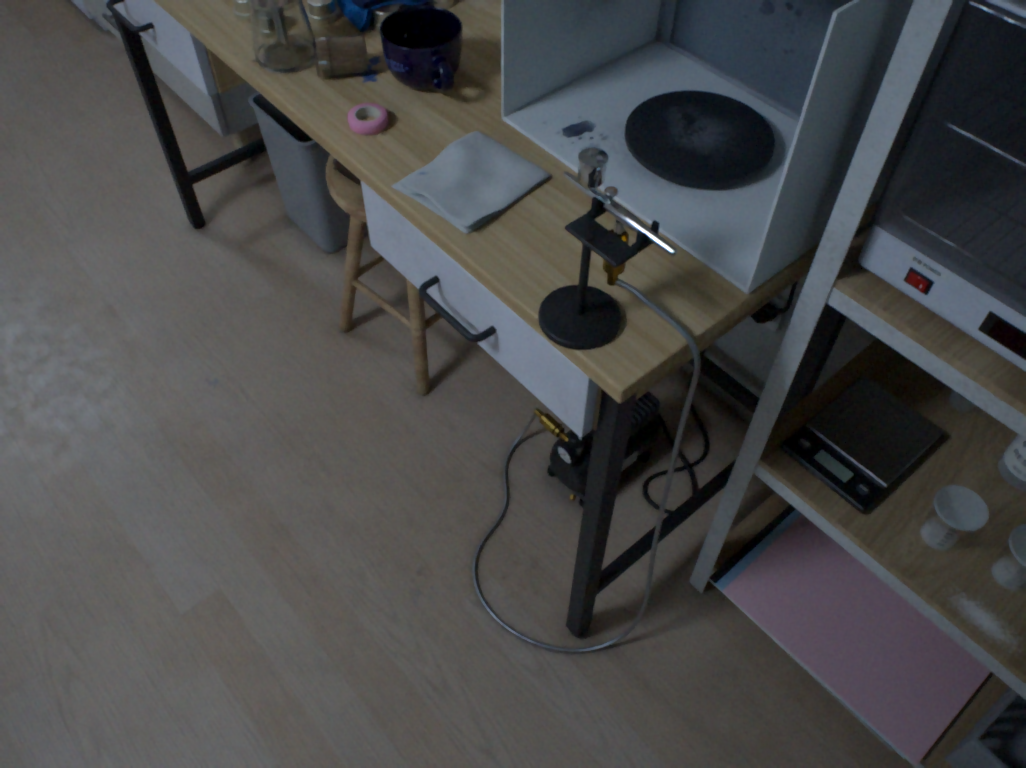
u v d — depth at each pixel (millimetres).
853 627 1395
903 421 1226
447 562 1584
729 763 1375
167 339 1904
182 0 1350
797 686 1449
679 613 1526
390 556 1590
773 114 1168
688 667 1468
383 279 2017
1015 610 1077
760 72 1172
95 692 1439
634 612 1527
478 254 1012
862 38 772
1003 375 855
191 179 2021
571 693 1441
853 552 1155
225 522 1631
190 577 1564
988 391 858
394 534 1618
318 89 1209
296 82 1219
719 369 1673
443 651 1483
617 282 933
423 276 1135
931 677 1346
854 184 848
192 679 1453
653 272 995
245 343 1898
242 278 2017
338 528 1625
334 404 1799
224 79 1431
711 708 1427
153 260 2052
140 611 1525
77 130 2352
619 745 1391
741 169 1066
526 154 1124
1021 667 1034
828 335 1376
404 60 1148
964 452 1218
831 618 1404
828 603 1419
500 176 1088
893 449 1197
